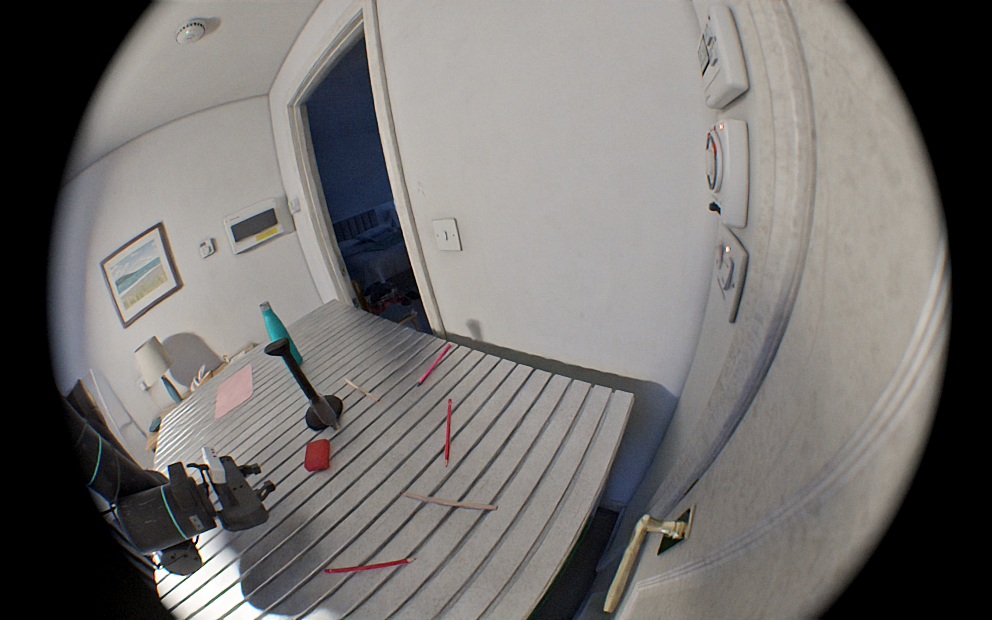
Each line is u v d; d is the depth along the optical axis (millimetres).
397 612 187
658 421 597
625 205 434
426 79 505
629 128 364
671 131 328
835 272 61
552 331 662
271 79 863
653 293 476
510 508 340
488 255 662
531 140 468
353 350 828
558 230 532
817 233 77
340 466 426
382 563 251
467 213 636
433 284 836
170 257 719
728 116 212
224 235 1019
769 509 66
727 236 263
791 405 87
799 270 99
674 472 285
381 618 169
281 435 497
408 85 537
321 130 2321
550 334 670
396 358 760
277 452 447
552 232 541
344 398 620
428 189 667
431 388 628
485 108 479
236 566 158
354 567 237
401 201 720
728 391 181
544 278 604
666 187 378
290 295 1458
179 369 782
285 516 301
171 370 731
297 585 181
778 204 107
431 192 666
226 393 641
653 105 322
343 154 3274
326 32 541
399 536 302
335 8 486
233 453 414
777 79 67
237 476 260
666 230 411
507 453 437
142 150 389
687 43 230
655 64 281
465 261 714
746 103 145
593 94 365
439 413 546
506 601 204
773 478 77
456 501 354
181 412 520
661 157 359
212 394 635
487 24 371
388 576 238
